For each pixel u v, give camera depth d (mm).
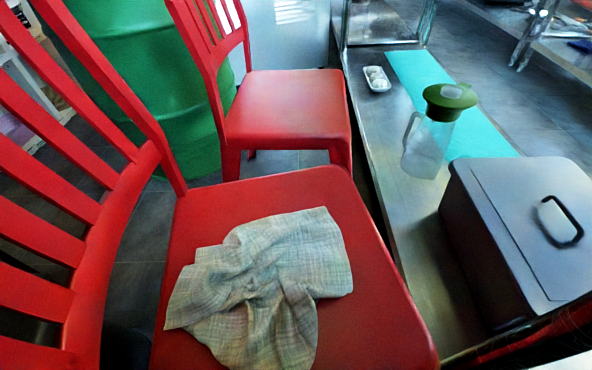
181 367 314
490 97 1524
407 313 343
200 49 501
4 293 186
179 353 324
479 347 353
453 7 2817
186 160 1084
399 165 873
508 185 567
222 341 328
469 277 585
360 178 1120
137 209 1053
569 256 450
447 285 594
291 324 340
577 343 219
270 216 452
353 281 378
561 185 560
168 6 437
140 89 845
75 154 289
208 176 1170
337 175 526
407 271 620
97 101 908
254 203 488
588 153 1166
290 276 364
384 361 308
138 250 923
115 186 333
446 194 675
